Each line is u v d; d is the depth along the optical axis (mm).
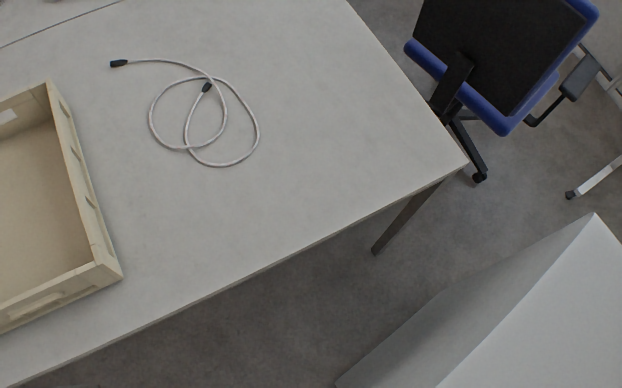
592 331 625
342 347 1394
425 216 1649
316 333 1404
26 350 613
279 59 946
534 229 1685
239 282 742
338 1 1058
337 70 953
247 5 1012
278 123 871
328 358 1372
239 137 845
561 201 1765
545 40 915
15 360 601
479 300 874
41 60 870
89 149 791
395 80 962
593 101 2078
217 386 1286
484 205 1704
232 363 1325
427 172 865
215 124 852
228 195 788
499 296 770
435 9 1135
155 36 936
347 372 1315
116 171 779
